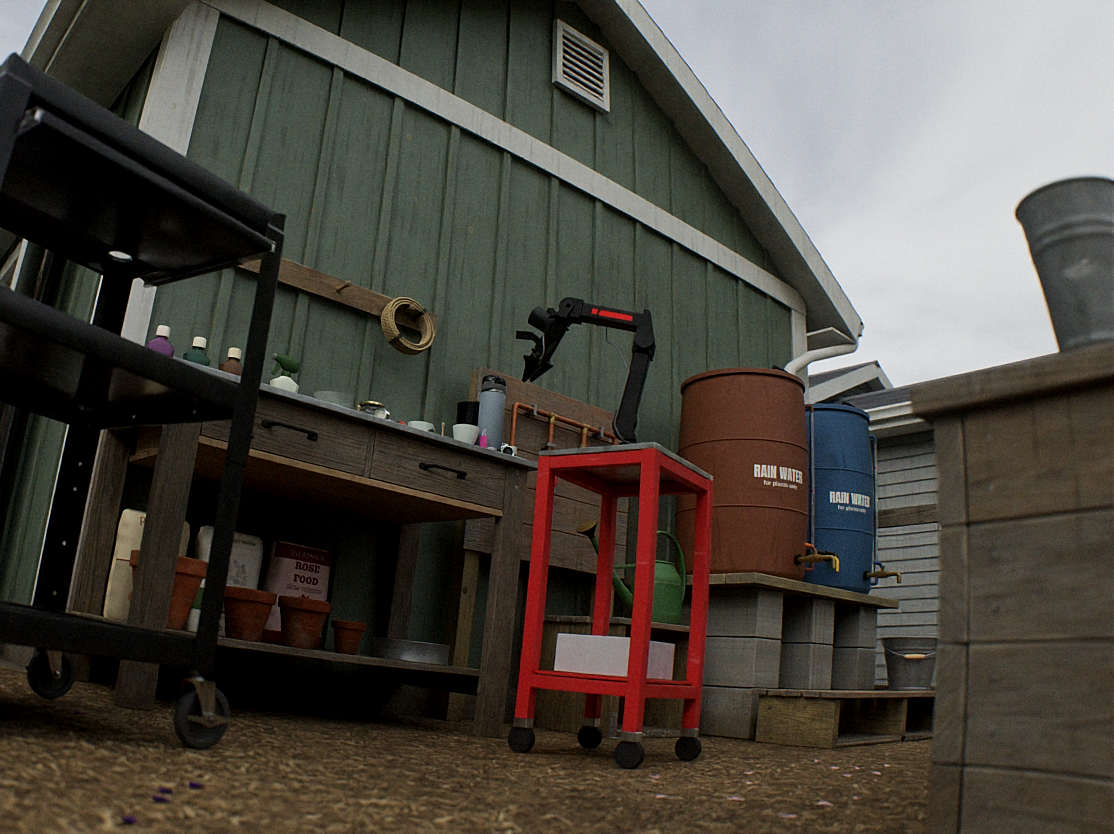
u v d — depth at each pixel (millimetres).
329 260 3287
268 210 1792
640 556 2074
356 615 3024
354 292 3265
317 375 3153
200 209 1597
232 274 3045
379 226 3425
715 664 3220
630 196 4281
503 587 2614
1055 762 702
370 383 3263
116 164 1472
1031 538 800
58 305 3506
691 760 2161
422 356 3414
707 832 1120
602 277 4074
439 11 3907
